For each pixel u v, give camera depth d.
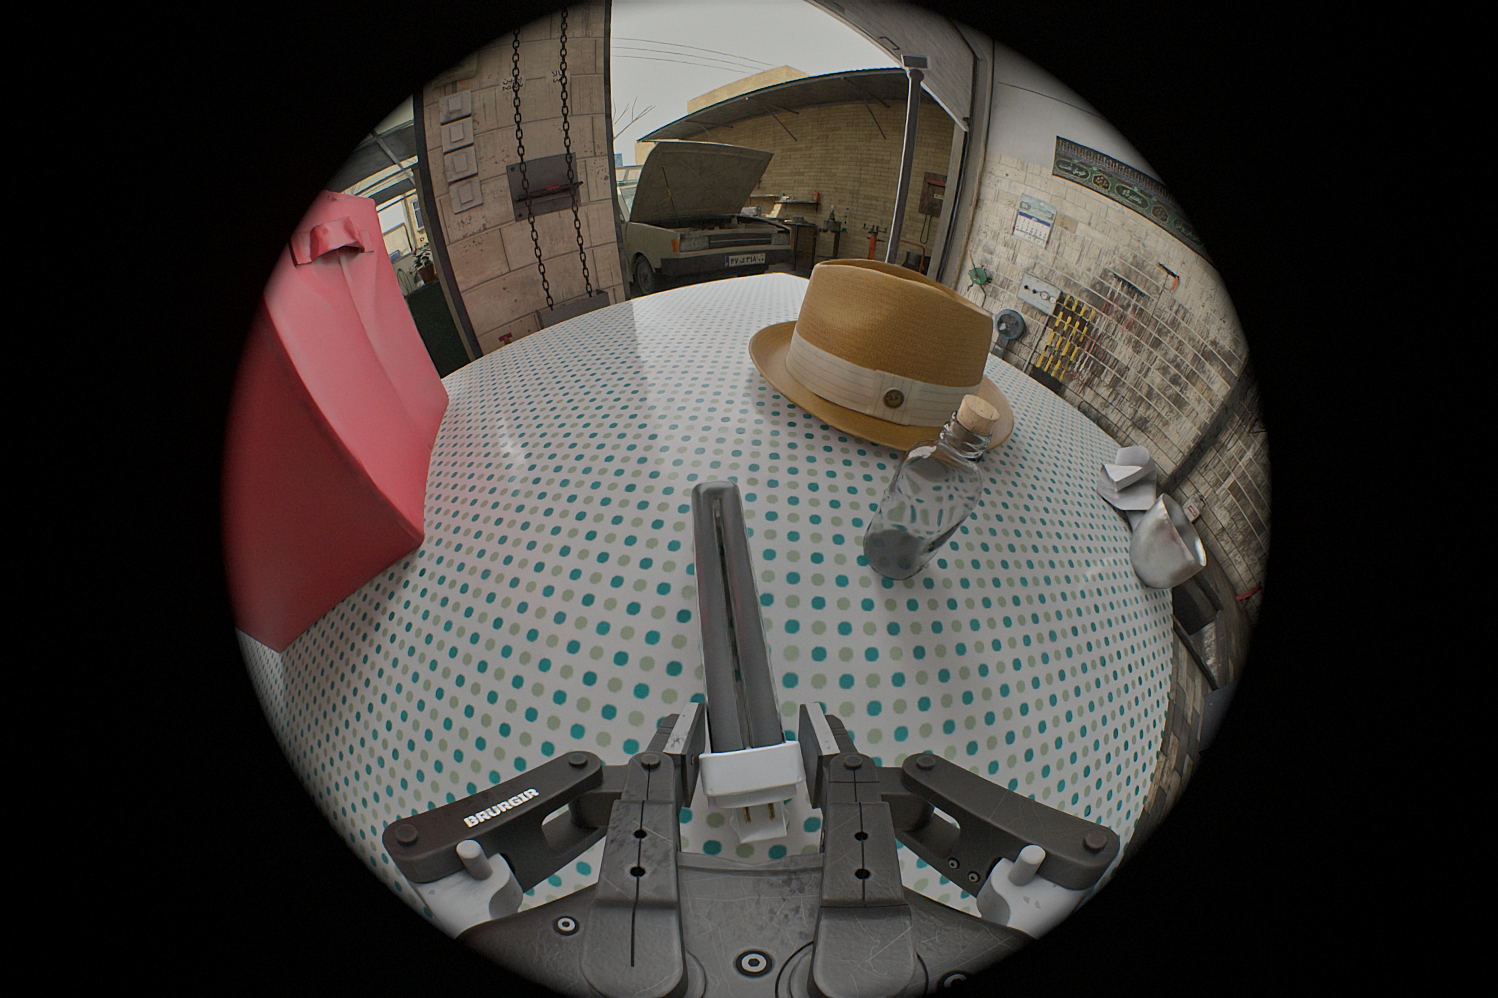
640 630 0.141
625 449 0.224
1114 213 0.699
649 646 0.136
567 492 0.196
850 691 0.123
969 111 0.929
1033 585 0.151
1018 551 0.168
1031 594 0.147
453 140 0.202
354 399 0.102
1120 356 1.377
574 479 0.204
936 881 0.057
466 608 0.137
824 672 0.129
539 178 0.439
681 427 0.240
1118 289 1.078
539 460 0.217
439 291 1.315
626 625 0.142
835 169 3.057
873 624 0.144
